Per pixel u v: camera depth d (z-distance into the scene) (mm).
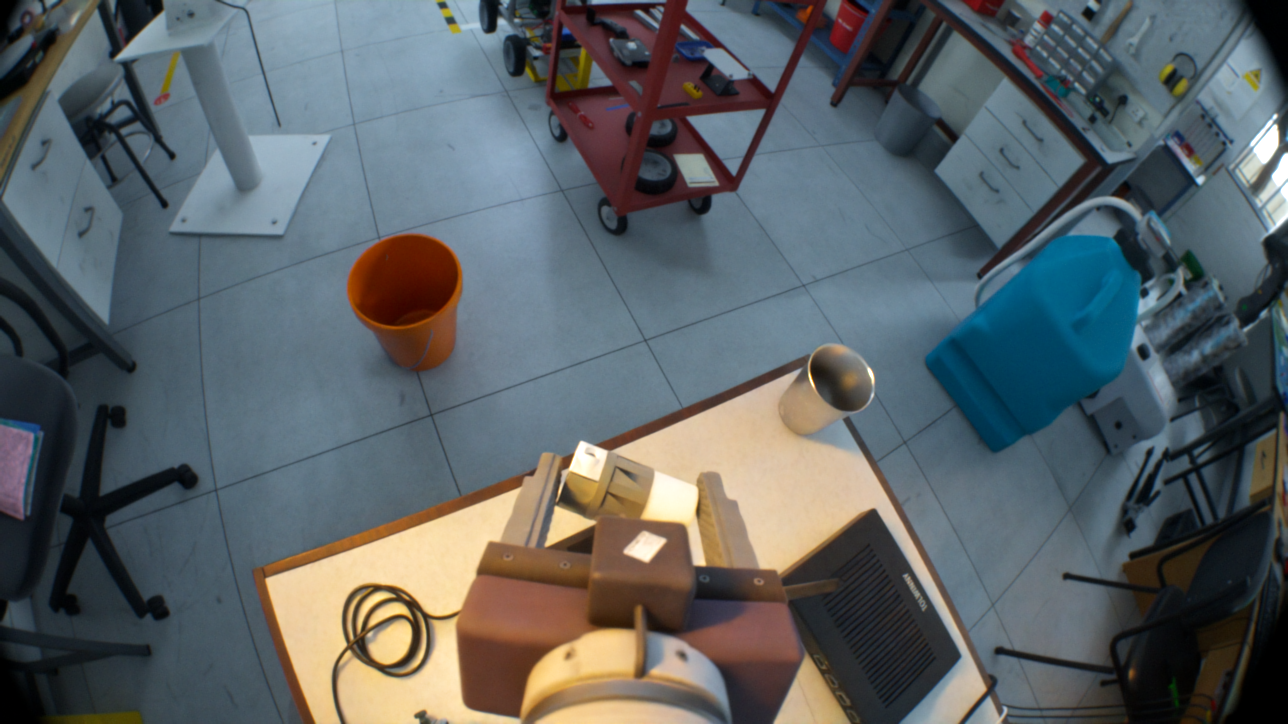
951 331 1676
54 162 719
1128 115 1423
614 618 147
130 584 762
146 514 918
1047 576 1311
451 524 413
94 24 1419
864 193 2011
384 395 1225
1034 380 1275
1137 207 2608
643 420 1334
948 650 399
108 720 551
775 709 150
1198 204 2354
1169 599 841
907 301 1750
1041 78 1448
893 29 2332
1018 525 1387
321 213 1449
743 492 478
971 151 1747
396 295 1266
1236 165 1961
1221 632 899
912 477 1401
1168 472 1682
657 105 1122
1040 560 1336
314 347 1242
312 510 1050
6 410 518
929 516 1348
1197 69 1034
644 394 1370
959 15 1529
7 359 562
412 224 1492
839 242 1819
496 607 150
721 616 159
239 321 1224
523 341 1376
